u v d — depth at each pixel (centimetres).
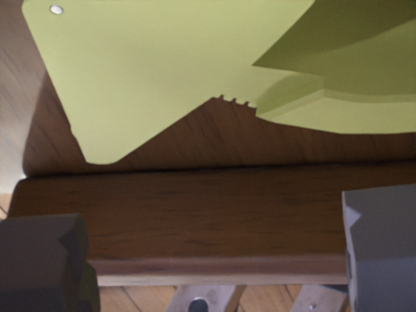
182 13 20.3
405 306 11.5
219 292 152.7
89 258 30.9
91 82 22.7
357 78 22.3
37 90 29.4
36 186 32.9
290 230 29.4
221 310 150.9
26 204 32.6
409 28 22.7
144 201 31.4
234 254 29.5
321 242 28.9
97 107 23.5
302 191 30.0
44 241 12.2
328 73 22.3
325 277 28.9
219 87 22.3
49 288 11.4
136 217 31.2
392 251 11.2
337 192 29.7
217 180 31.1
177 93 22.7
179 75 22.1
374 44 22.7
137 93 22.9
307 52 22.5
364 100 22.1
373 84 22.2
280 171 30.6
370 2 23.4
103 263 30.7
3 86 29.5
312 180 30.1
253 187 30.6
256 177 30.7
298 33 22.8
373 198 12.2
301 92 22.5
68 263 11.9
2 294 11.5
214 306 151.7
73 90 23.1
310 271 28.9
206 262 29.7
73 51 21.9
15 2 26.2
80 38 21.4
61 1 20.5
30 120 30.8
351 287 12.7
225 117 29.3
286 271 29.1
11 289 11.4
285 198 30.0
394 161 30.0
